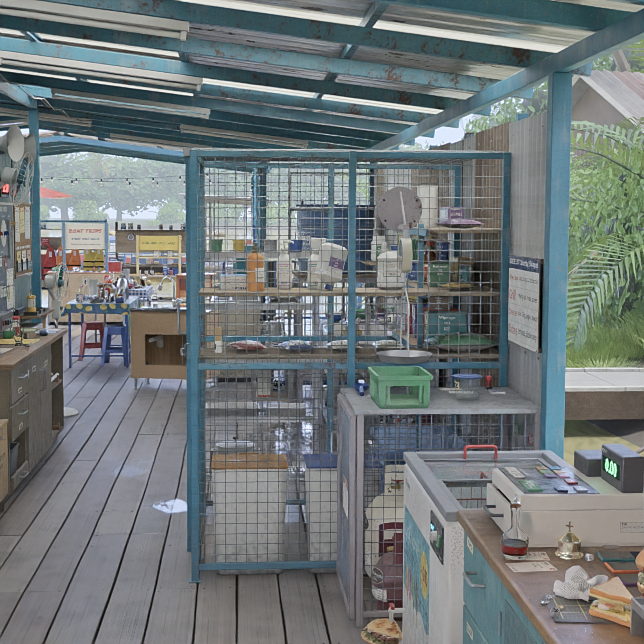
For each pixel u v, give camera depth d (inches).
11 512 276.57
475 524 131.92
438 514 151.34
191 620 203.47
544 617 101.50
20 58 284.82
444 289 231.98
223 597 215.81
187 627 200.03
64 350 608.16
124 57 286.60
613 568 114.51
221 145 587.36
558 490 123.52
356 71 249.24
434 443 254.01
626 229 647.37
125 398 449.33
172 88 329.16
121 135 576.11
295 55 248.07
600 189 696.07
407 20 207.63
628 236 616.96
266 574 229.61
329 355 224.30
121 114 452.07
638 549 122.44
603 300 568.17
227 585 222.81
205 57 292.03
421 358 212.74
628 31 154.33
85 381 495.15
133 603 212.40
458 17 199.14
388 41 207.65
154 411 419.84
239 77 288.91
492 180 222.71
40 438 319.39
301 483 307.70
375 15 195.88
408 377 197.87
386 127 376.00
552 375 192.89
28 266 388.13
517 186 219.18
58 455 342.34
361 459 198.06
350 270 221.65
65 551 245.05
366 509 229.49
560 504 122.72
